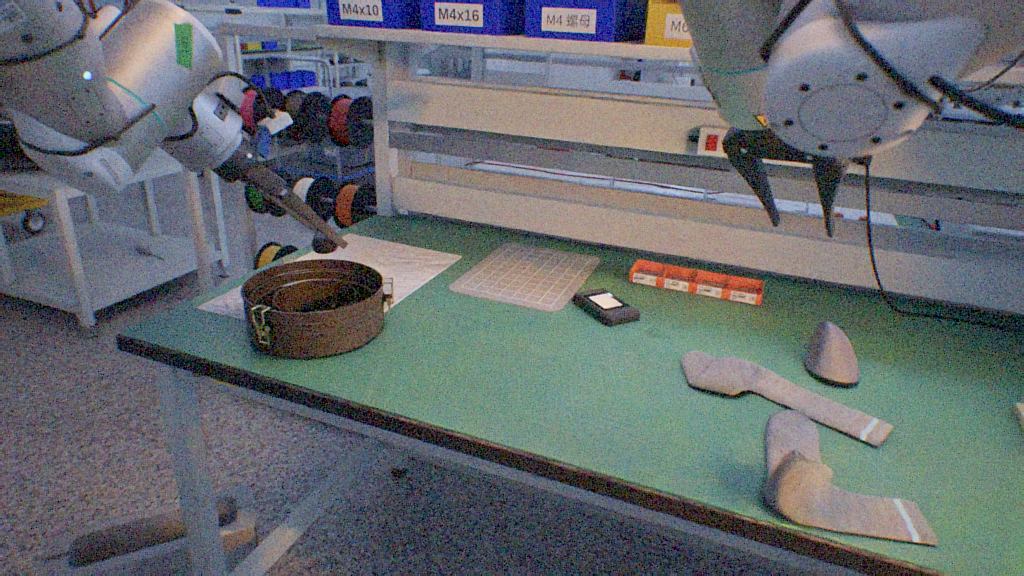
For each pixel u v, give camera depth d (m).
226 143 0.818
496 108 1.363
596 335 1.038
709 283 1.256
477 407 0.835
